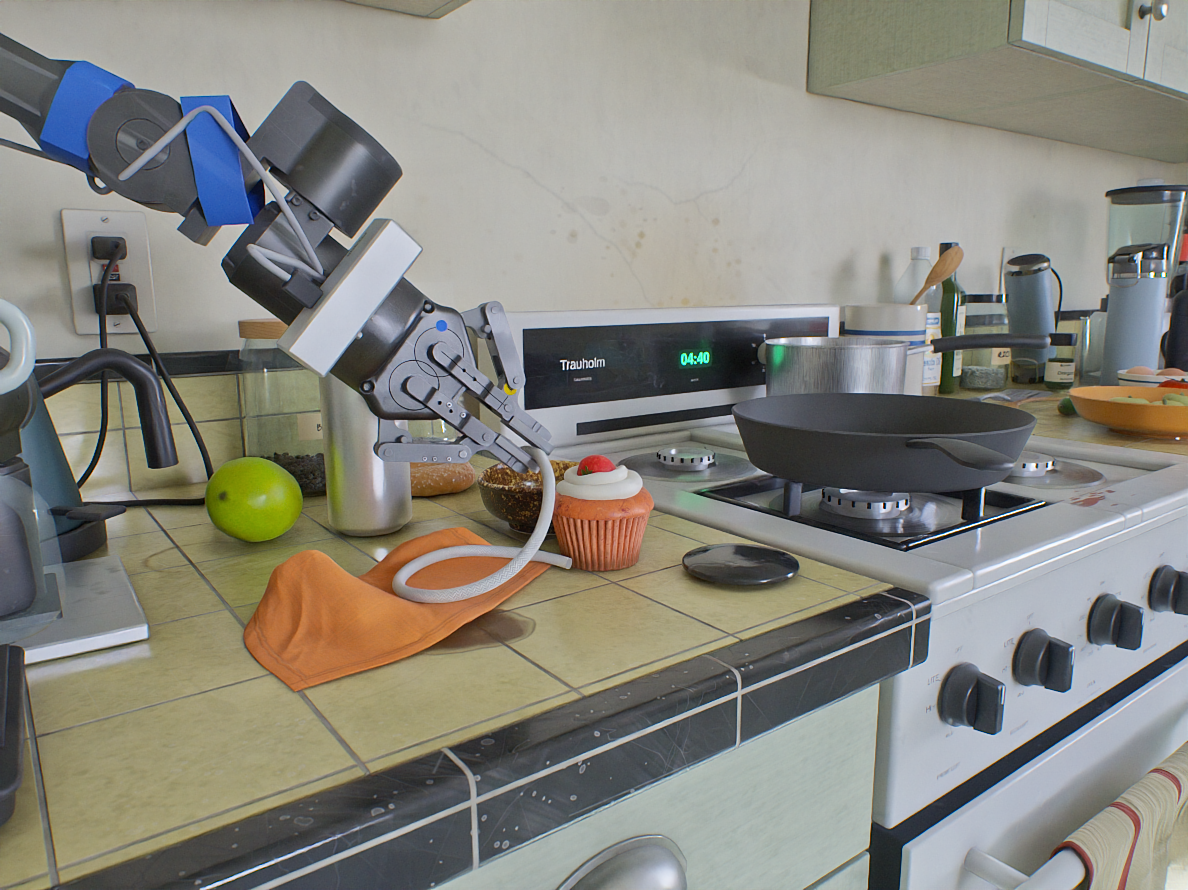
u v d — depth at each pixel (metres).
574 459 1.019
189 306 0.842
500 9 0.993
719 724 0.421
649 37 1.126
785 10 1.266
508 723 0.380
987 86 1.287
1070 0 1.118
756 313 1.187
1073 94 1.347
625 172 1.135
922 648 0.526
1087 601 0.735
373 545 0.644
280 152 0.471
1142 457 0.939
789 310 1.227
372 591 0.482
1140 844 0.678
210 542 0.654
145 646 0.464
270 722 0.381
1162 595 0.807
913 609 0.514
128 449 0.817
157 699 0.404
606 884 0.421
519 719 0.384
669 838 0.461
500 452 0.559
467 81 0.982
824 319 1.274
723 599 0.527
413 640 0.460
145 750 0.359
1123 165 1.989
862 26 1.225
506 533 0.672
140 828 0.307
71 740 0.368
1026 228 1.771
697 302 1.248
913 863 0.588
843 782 0.557
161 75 0.798
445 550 0.584
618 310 1.046
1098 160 1.913
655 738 0.395
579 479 0.577
